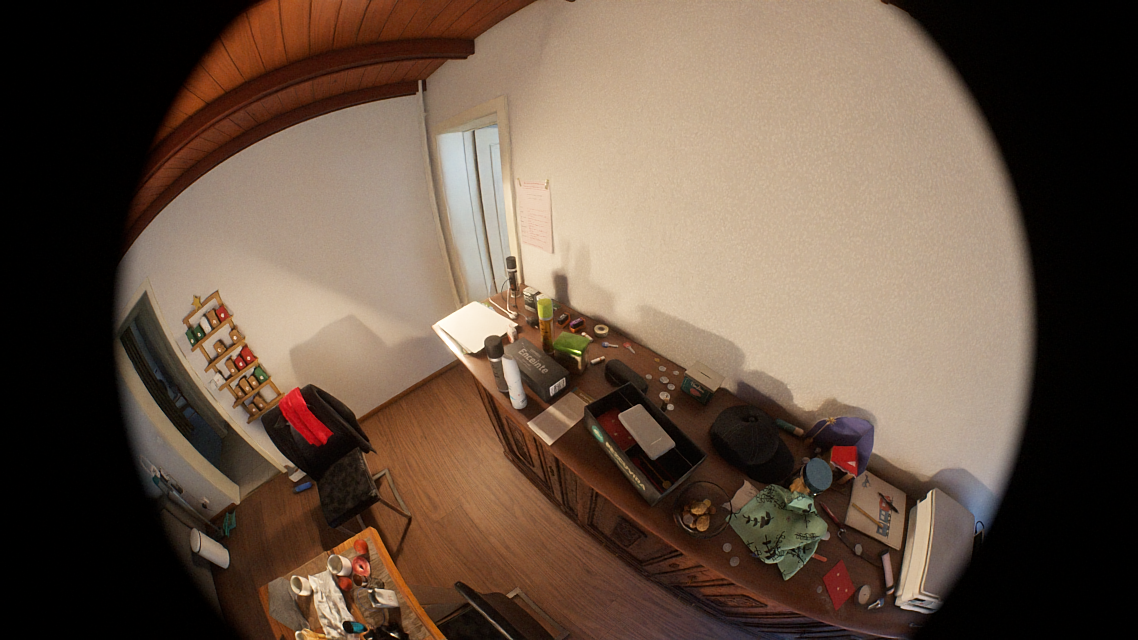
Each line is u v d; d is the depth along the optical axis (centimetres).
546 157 86.7
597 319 109.7
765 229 51.1
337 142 101.2
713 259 64.7
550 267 115.6
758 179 46.6
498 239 199.6
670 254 73.4
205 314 60.8
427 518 136.3
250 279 88.7
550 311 82.7
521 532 136.1
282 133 68.2
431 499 147.9
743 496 48.4
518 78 74.0
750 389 72.3
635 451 59.9
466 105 100.9
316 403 105.2
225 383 78.4
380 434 184.8
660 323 87.7
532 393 79.1
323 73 42.3
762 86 33.5
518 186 104.5
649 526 47.6
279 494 112.3
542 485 138.2
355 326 164.9
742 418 60.3
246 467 114.4
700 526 42.2
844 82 19.6
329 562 48.8
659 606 94.3
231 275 75.3
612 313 102.0
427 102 123.8
